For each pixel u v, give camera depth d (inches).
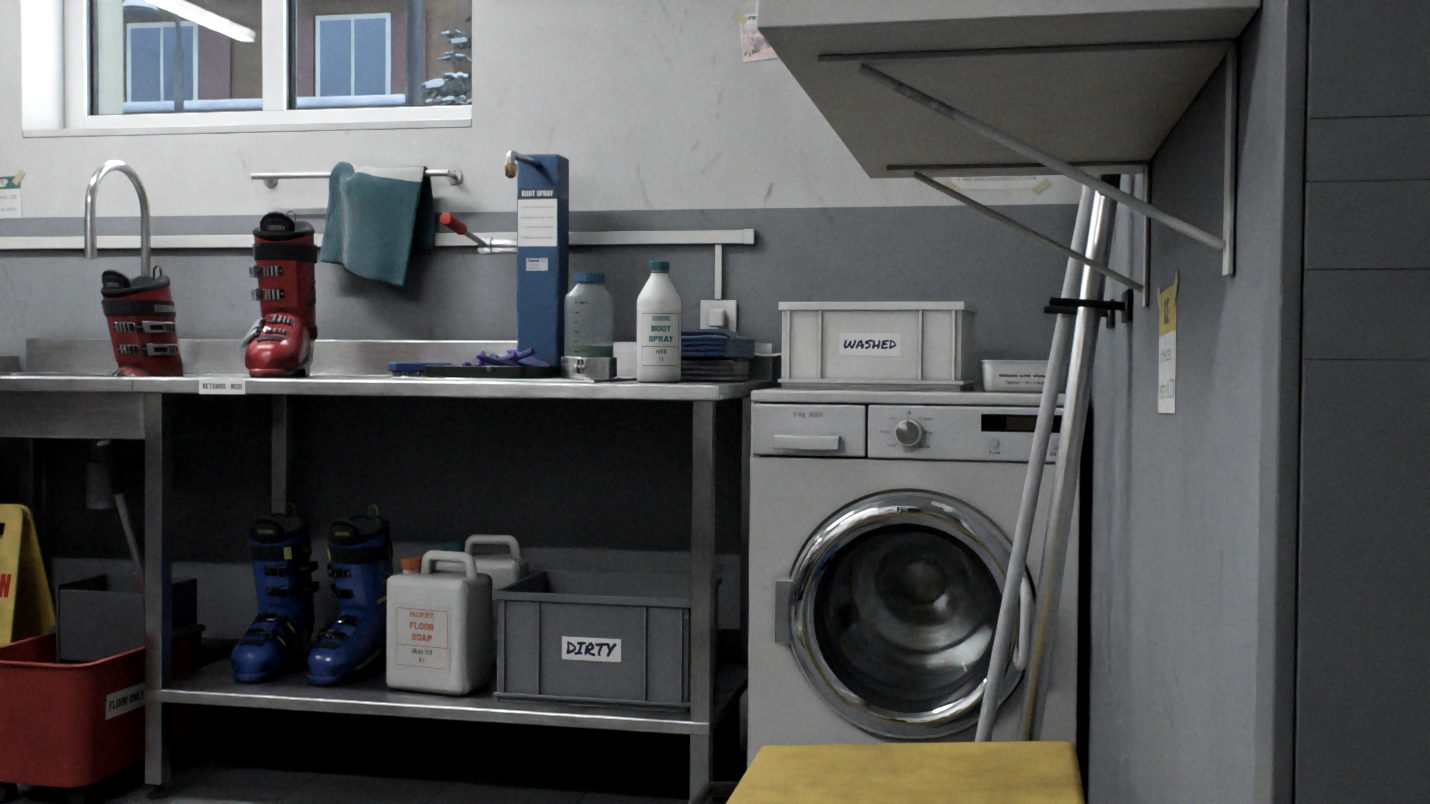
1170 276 53.65
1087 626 104.05
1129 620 69.27
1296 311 29.25
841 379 107.96
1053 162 39.48
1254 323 35.26
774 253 126.38
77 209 140.53
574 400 130.50
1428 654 28.74
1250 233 36.04
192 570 138.85
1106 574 85.27
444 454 133.23
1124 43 38.72
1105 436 87.61
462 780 119.60
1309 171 28.99
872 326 107.22
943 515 99.92
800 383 108.84
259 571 120.66
